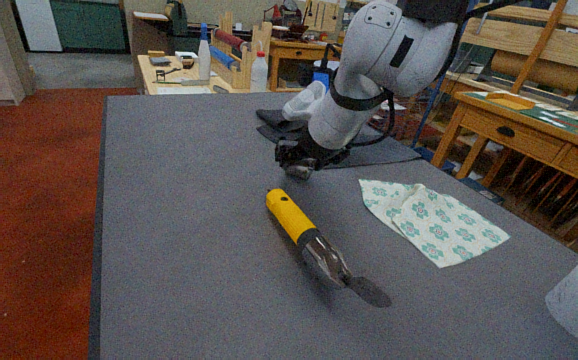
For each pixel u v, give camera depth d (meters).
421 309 0.360
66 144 2.271
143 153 0.600
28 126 2.444
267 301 0.344
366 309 0.351
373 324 0.335
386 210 0.523
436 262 0.433
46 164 2.002
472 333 0.339
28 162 1.994
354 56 0.272
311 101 0.426
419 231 0.489
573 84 1.725
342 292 0.368
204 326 0.307
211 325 0.309
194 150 0.640
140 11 3.094
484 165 2.532
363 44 0.260
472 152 2.147
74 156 2.138
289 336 0.310
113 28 4.953
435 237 0.483
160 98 0.902
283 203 0.446
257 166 0.616
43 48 4.620
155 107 0.831
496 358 0.315
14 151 2.088
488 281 0.416
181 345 0.287
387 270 0.410
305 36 4.016
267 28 1.159
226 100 0.966
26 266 1.298
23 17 4.294
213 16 3.456
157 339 0.289
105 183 0.496
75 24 4.681
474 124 1.661
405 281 0.397
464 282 0.408
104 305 0.311
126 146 0.616
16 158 2.015
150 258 0.374
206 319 0.314
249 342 0.299
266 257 0.403
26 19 4.324
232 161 0.620
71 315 1.140
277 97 1.073
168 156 0.603
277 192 0.471
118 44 5.120
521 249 0.490
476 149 2.116
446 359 0.308
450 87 2.365
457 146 2.999
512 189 2.330
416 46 0.253
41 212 1.602
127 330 0.292
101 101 3.149
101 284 0.332
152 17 2.768
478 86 2.139
